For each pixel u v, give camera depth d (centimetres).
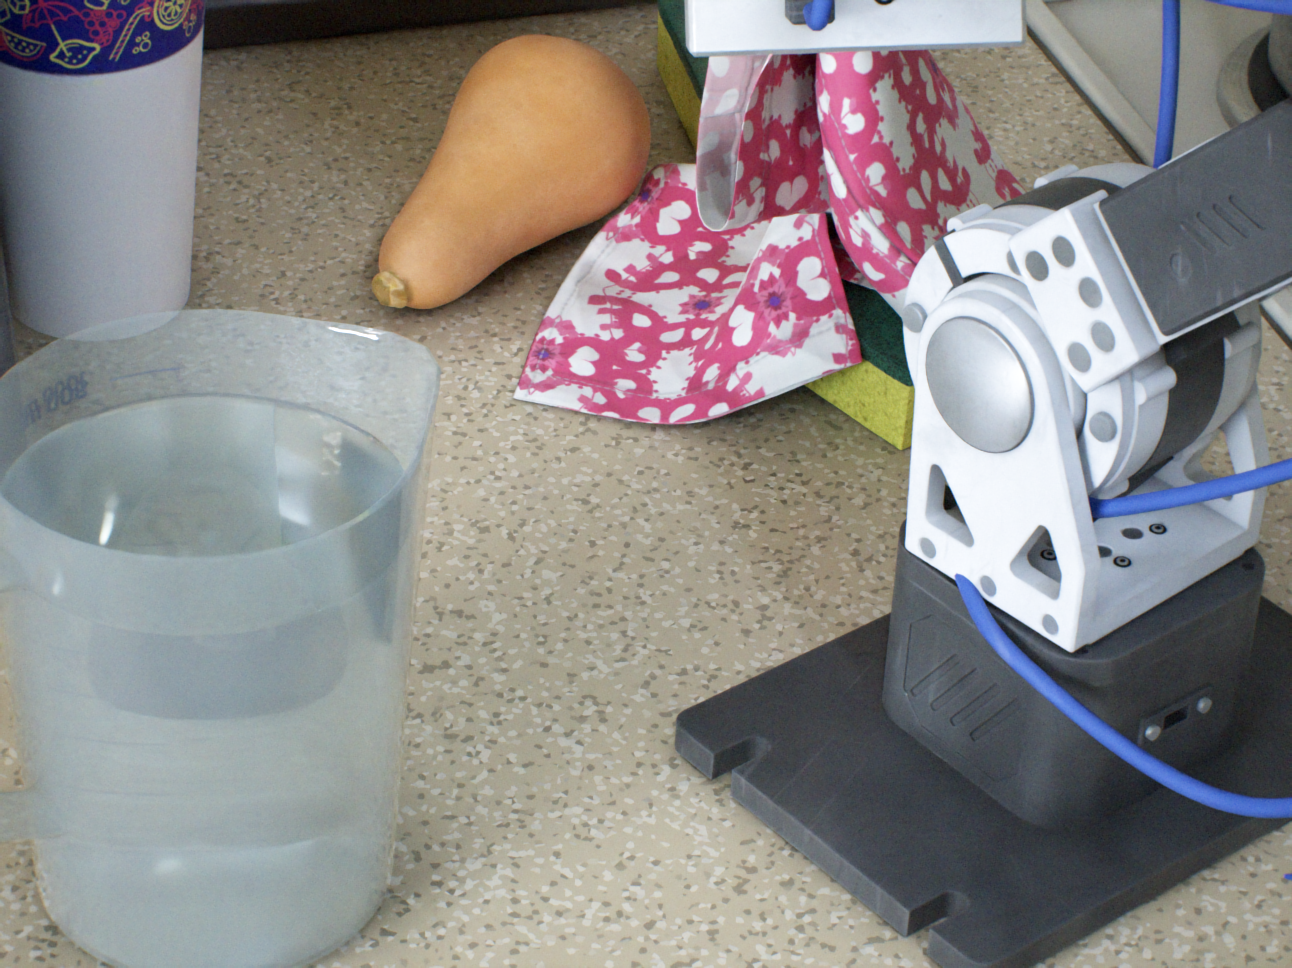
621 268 118.2
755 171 108.1
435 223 114.7
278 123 126.3
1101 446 88.7
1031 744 92.9
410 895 92.2
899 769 95.9
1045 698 91.9
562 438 110.3
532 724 98.4
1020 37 92.7
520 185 115.9
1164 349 88.2
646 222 119.7
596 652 101.3
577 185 117.1
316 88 128.6
